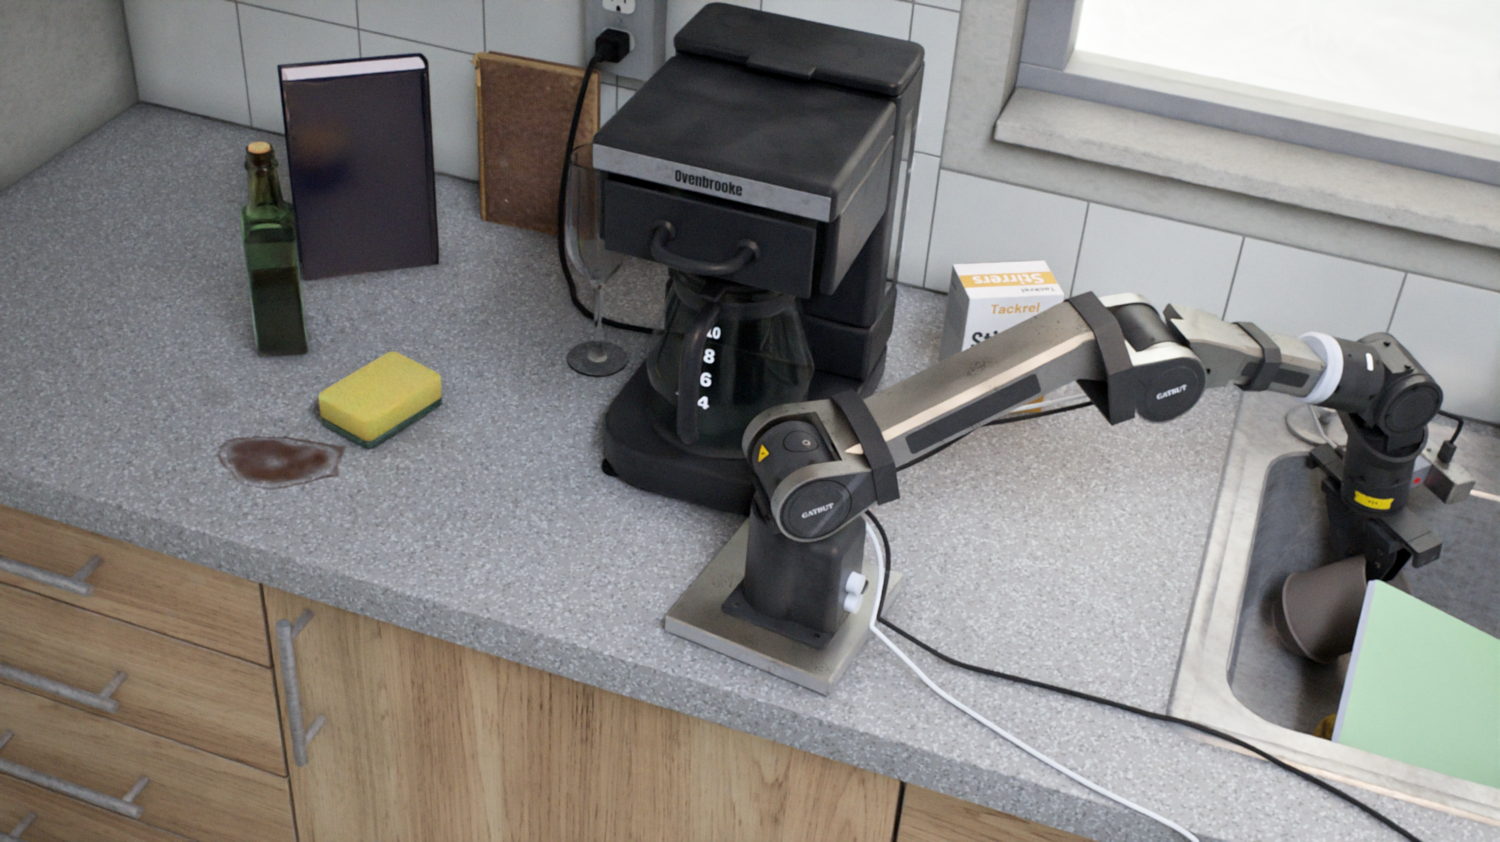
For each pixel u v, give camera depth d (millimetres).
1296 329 1688
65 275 1723
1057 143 1646
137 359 1618
